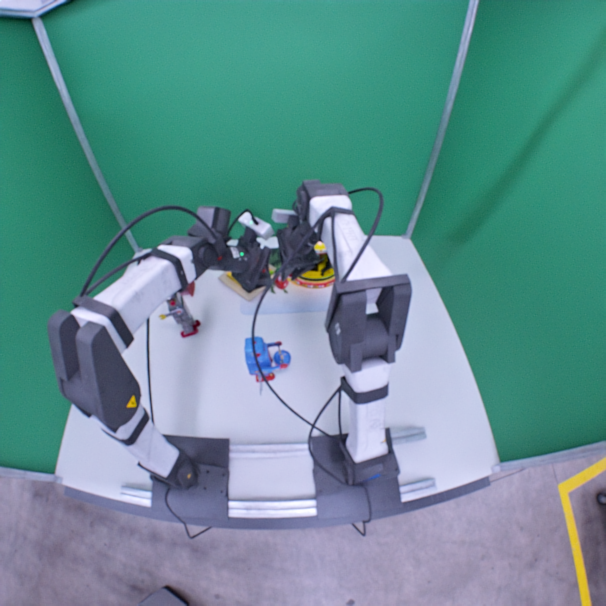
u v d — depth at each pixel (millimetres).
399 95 577
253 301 813
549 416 360
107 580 640
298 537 915
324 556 853
